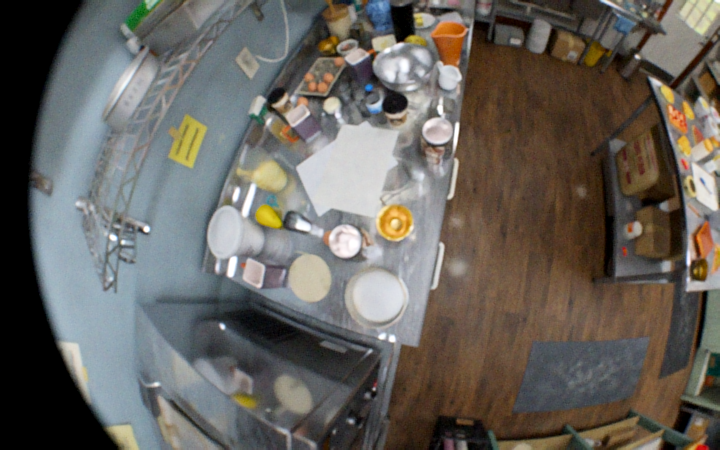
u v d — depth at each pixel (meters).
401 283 0.586
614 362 1.166
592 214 1.556
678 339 1.100
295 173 0.753
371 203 0.707
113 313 0.186
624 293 1.342
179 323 0.318
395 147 0.764
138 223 0.321
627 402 1.004
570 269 1.444
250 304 0.715
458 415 1.162
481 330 1.361
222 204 0.635
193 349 0.269
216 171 0.624
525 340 1.317
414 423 1.151
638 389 1.027
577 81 1.976
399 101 0.686
